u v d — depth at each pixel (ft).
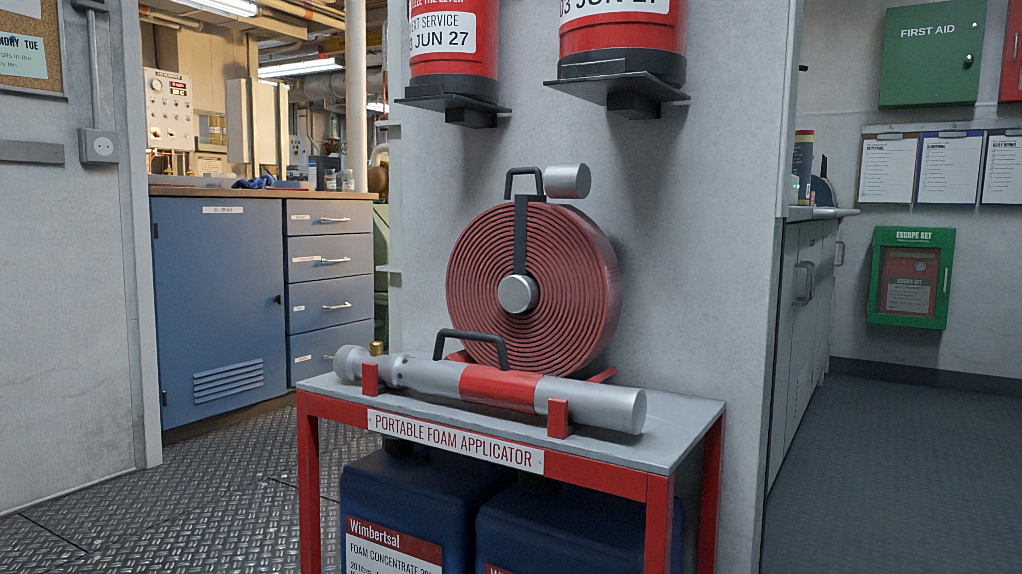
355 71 9.400
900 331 9.862
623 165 3.385
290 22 16.001
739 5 3.014
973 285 9.331
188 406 6.926
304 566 3.536
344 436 7.299
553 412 2.654
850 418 8.176
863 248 10.010
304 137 27.692
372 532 3.382
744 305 3.136
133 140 5.962
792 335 5.626
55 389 5.584
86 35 5.576
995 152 8.934
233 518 5.387
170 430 6.979
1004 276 9.134
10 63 5.076
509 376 2.858
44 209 5.404
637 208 3.368
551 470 2.652
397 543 3.301
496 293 3.448
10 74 5.082
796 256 5.423
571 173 3.174
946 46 8.838
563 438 2.643
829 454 6.970
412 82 3.389
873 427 7.853
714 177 3.150
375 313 11.364
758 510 3.308
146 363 6.232
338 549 4.935
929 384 9.722
